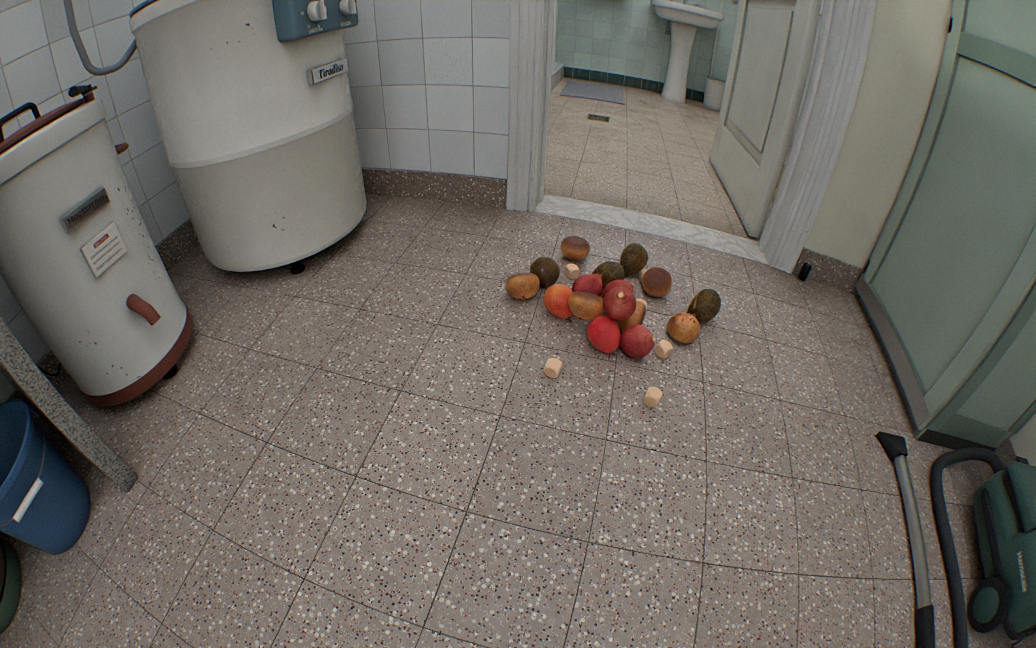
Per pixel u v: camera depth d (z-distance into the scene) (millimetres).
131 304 691
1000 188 363
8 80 452
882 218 866
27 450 453
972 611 333
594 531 632
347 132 1000
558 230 1252
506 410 803
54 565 521
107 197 578
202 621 512
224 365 896
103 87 741
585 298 872
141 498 655
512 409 805
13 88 477
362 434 771
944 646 330
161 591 535
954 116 469
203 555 592
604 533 629
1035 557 221
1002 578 291
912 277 738
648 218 1322
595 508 660
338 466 724
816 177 893
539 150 1209
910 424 702
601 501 668
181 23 562
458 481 703
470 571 596
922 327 688
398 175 1375
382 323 977
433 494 687
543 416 792
